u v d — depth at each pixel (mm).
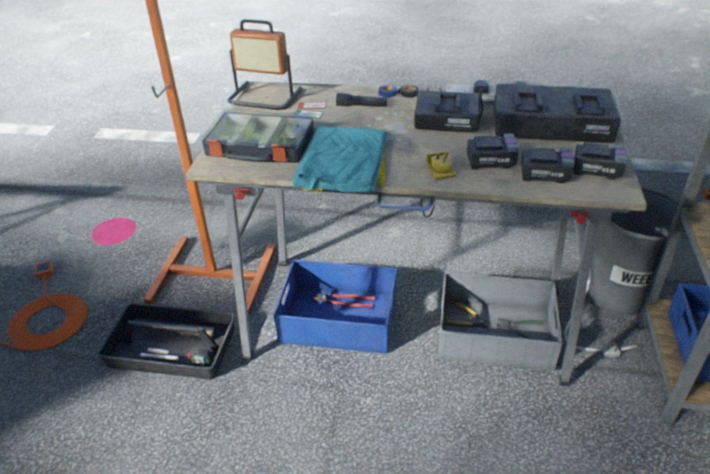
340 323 2139
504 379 2111
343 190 1611
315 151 1719
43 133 3528
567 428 1953
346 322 2135
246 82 2106
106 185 3119
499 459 1876
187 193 3042
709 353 1837
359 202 2942
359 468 1867
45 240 2781
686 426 1942
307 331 2195
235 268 1931
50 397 2100
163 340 2287
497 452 1895
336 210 2897
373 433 1961
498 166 1664
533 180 1621
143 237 2778
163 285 2527
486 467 1857
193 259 2650
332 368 2170
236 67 1983
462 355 2147
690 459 1852
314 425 1990
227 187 1724
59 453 1929
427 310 2377
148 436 1972
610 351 2161
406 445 1924
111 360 2155
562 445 1906
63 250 2722
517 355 2104
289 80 1972
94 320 2381
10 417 2039
